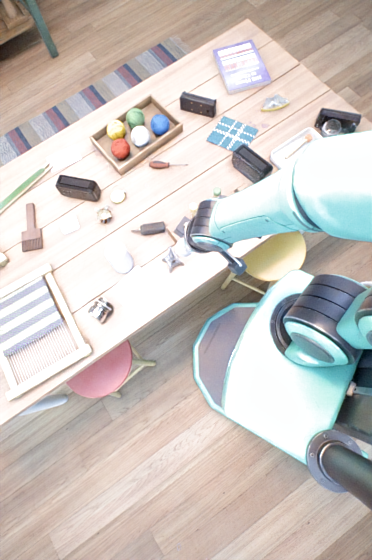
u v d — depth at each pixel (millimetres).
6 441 1584
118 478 1493
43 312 954
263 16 2301
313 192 223
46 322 944
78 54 2343
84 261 1030
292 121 1124
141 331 1691
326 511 1387
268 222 297
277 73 1194
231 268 548
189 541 1396
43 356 948
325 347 401
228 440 1501
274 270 1250
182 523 1418
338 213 220
